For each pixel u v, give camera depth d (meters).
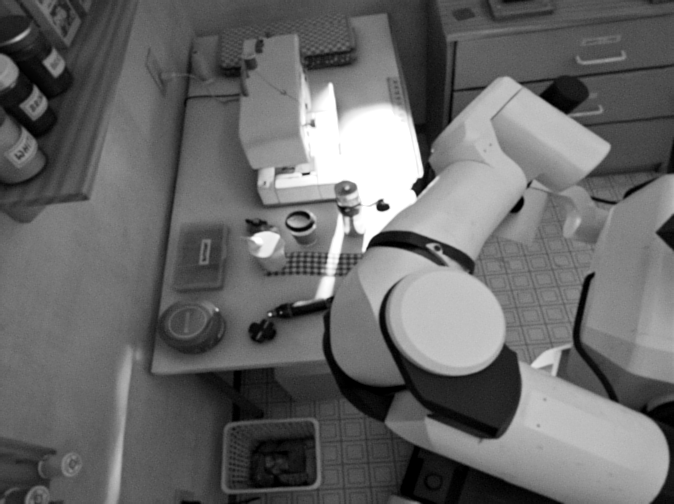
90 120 0.746
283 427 1.611
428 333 0.327
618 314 0.500
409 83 2.185
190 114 1.638
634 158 2.049
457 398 0.329
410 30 1.955
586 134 0.483
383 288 0.360
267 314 1.200
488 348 0.336
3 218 0.819
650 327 0.470
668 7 1.451
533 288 1.967
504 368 0.347
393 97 1.561
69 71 0.815
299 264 1.293
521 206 0.831
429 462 1.497
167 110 1.564
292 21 1.706
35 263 0.881
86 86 0.789
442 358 0.324
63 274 0.954
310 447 1.688
